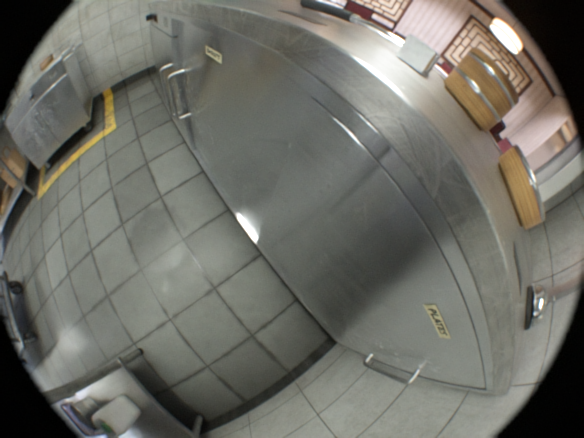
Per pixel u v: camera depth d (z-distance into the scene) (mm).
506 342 64
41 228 503
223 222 952
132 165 914
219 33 182
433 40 1555
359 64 100
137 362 548
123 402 255
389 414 239
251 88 248
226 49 224
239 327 785
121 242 756
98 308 576
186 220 904
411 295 197
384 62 119
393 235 180
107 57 678
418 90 114
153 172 940
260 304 852
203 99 422
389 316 265
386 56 139
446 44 1410
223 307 803
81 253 634
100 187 801
